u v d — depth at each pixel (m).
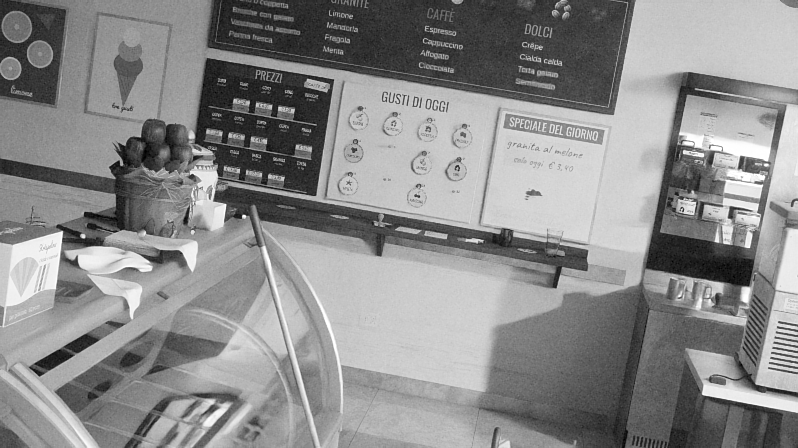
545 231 7.002
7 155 7.346
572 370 7.106
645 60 6.840
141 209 3.790
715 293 6.936
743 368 5.086
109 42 7.179
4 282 2.541
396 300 7.177
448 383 7.202
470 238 6.936
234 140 7.143
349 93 7.035
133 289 3.094
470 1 6.880
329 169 7.127
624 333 7.044
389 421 6.664
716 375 4.863
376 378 7.245
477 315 7.132
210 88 7.126
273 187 7.156
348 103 7.043
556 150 6.937
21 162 7.335
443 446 6.392
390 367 7.231
